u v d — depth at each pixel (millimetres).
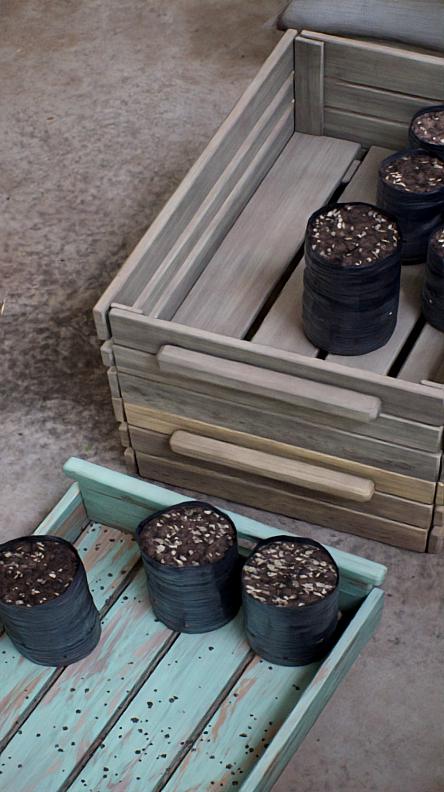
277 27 2092
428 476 1611
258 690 1682
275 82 1758
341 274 1562
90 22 2301
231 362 1528
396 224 1585
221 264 1779
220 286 1761
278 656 1662
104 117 2190
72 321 1987
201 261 1761
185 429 1698
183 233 1691
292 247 1790
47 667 1705
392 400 1503
